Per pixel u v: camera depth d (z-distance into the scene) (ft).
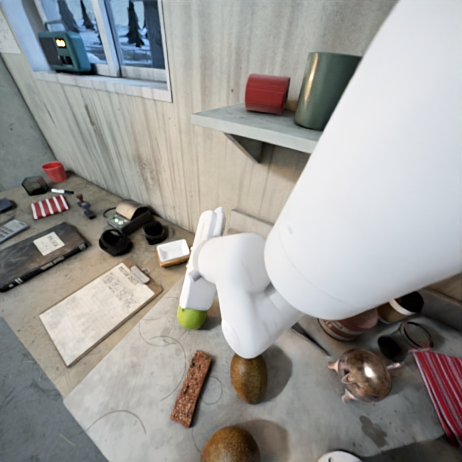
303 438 1.052
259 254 0.731
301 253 0.322
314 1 1.017
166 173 2.510
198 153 2.053
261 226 2.100
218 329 1.478
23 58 2.725
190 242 2.822
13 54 2.802
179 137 2.061
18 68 2.949
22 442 2.771
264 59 1.288
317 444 1.037
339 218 0.241
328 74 0.837
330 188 0.241
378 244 0.217
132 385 1.179
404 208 0.182
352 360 1.304
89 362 1.643
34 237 2.544
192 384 1.176
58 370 1.580
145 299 2.107
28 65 2.759
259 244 0.738
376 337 1.500
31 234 2.710
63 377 1.548
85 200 3.412
